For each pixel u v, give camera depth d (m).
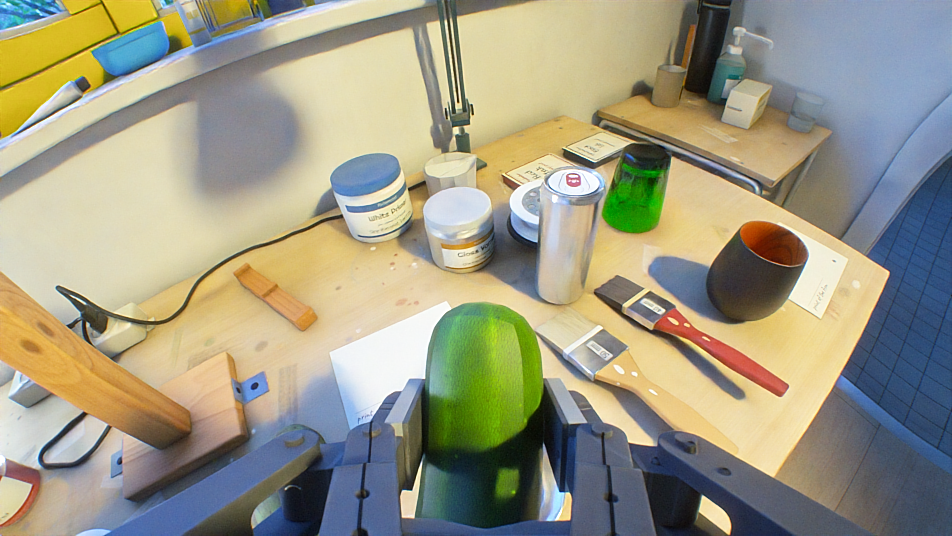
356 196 0.448
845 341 0.296
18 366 0.183
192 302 0.474
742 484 0.056
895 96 0.504
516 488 0.099
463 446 0.099
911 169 0.525
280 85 0.444
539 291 0.383
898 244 1.264
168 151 0.415
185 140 0.419
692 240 0.425
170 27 0.421
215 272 0.515
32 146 0.288
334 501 0.053
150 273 0.492
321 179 0.561
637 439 0.277
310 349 0.389
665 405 0.264
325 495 0.078
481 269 0.439
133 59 0.350
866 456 0.765
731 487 0.056
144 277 0.489
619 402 0.301
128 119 0.365
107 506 0.282
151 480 0.282
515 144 0.661
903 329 0.989
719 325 0.337
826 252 0.377
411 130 0.593
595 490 0.053
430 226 0.402
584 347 0.326
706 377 0.303
